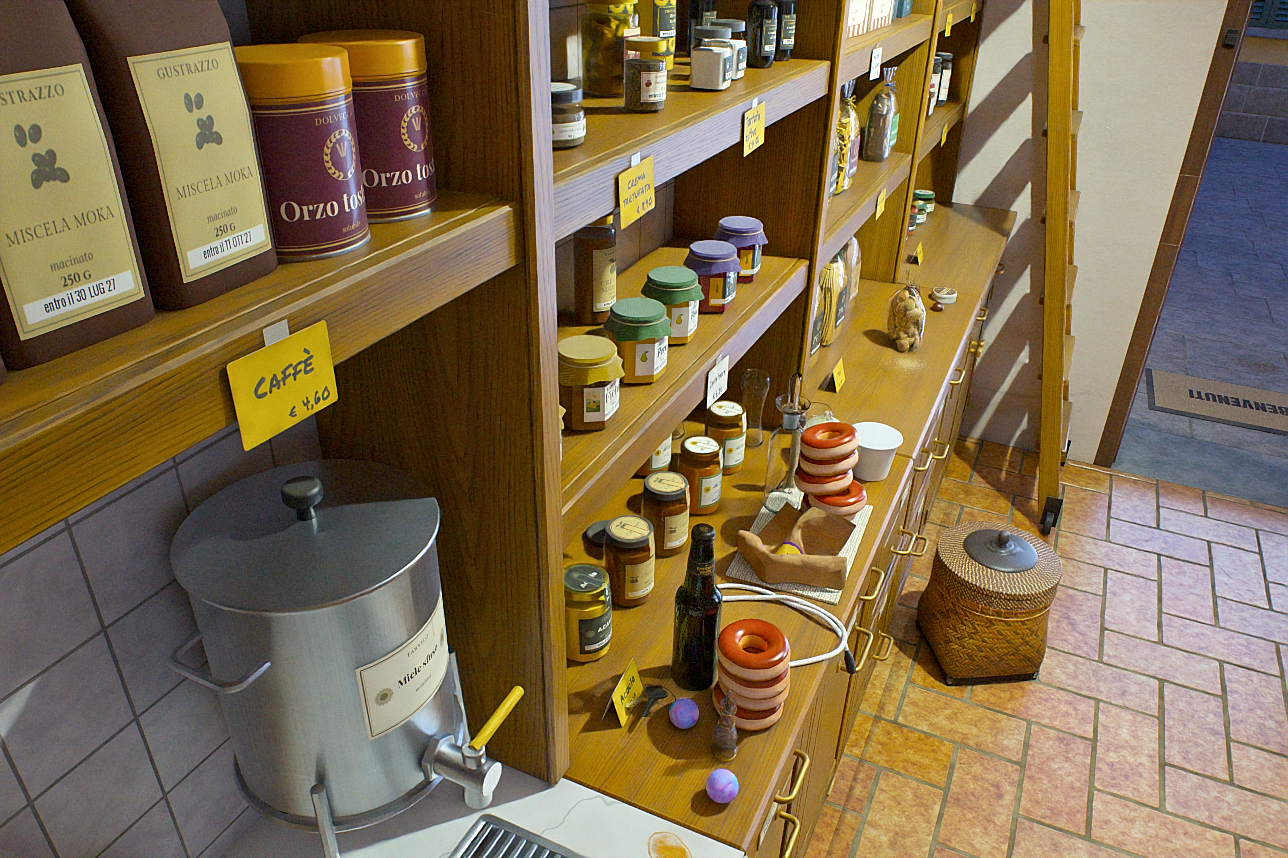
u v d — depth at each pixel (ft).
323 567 2.300
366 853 3.141
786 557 4.344
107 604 2.474
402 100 2.057
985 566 7.565
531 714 3.266
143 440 1.477
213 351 1.565
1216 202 21.913
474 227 2.179
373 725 2.473
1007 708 7.727
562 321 4.344
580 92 2.789
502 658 3.195
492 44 2.175
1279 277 17.322
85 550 2.375
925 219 9.587
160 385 1.483
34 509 1.330
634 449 3.431
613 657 3.998
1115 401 10.753
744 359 5.645
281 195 1.849
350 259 1.936
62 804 2.479
